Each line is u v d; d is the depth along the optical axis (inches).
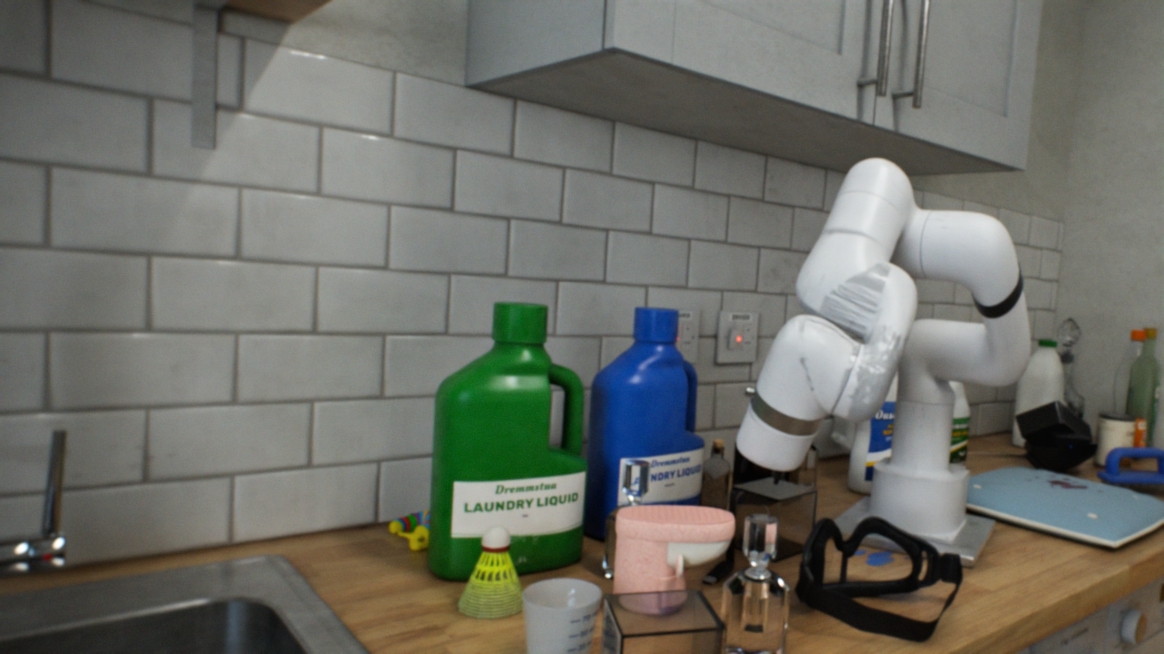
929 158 50.33
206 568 32.32
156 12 31.61
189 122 32.50
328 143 35.98
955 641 31.18
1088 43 82.06
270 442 35.74
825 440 61.41
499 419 32.98
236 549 34.80
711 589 34.46
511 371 33.53
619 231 46.88
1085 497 49.23
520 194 42.39
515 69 36.15
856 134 44.27
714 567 36.03
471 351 41.55
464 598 30.47
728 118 42.67
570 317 45.23
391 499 39.60
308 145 35.49
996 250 35.04
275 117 34.55
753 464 47.44
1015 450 71.08
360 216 37.21
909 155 49.81
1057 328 84.45
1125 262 79.40
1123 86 79.53
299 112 35.08
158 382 32.75
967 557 39.66
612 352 47.39
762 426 32.28
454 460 32.63
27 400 30.12
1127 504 48.84
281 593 30.60
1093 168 81.70
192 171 32.74
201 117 32.69
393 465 39.49
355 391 37.92
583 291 45.62
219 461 34.50
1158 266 77.15
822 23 38.56
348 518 38.33
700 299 51.50
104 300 31.31
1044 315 82.93
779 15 36.63
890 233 33.70
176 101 32.19
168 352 32.86
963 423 61.60
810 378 30.50
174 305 32.82
